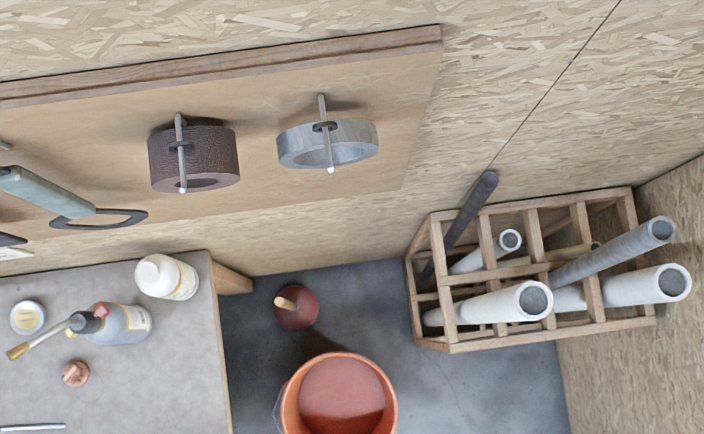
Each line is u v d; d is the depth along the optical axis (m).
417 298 2.408
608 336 1.967
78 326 1.308
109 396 1.624
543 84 0.786
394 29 0.584
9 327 1.641
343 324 2.516
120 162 0.770
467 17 0.581
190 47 0.564
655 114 0.993
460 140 0.984
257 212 1.307
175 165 0.645
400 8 0.547
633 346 1.798
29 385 1.626
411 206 1.483
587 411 2.248
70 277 1.655
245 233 1.531
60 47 0.532
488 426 2.476
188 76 0.575
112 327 1.409
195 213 1.108
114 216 1.045
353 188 1.087
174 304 1.648
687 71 0.813
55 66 0.564
